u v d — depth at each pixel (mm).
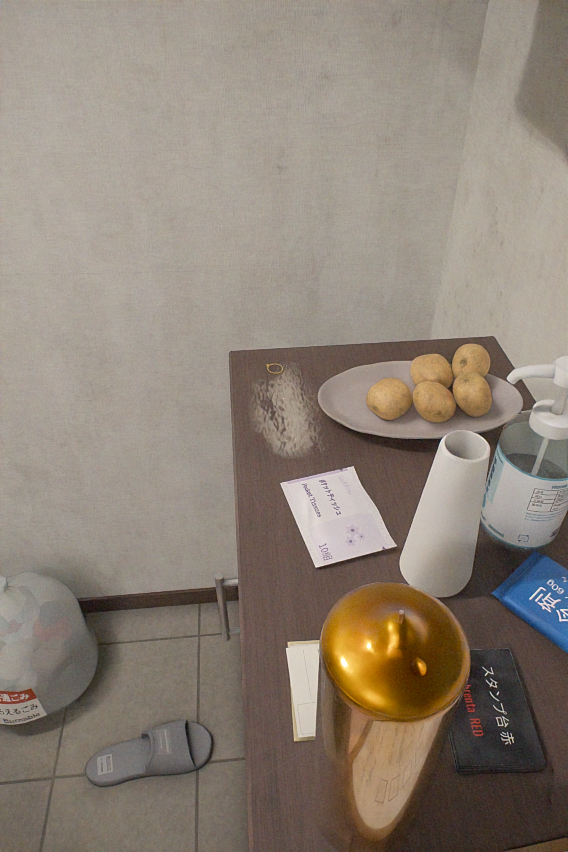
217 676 1464
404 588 303
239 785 1285
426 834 403
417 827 406
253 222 973
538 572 541
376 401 687
